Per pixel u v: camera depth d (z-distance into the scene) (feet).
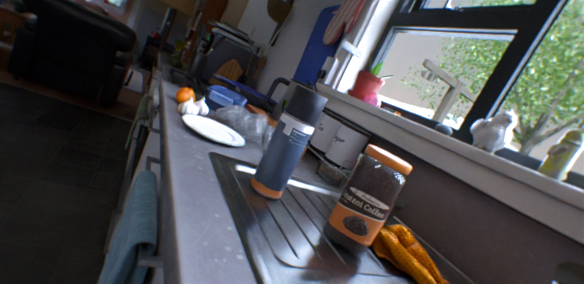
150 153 3.020
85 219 5.141
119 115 10.487
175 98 3.017
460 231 2.127
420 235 2.371
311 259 1.335
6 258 3.897
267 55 6.621
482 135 2.145
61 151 6.736
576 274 0.855
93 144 7.709
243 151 2.384
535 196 1.754
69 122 8.234
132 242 1.311
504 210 1.939
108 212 5.575
